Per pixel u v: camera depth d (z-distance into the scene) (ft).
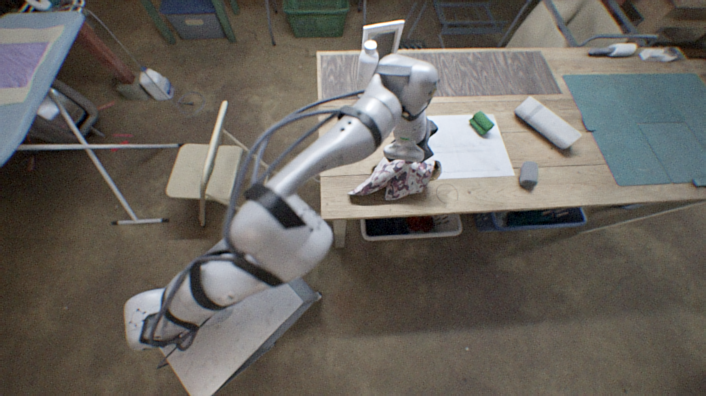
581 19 5.431
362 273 5.093
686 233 5.568
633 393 4.407
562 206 2.830
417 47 7.595
